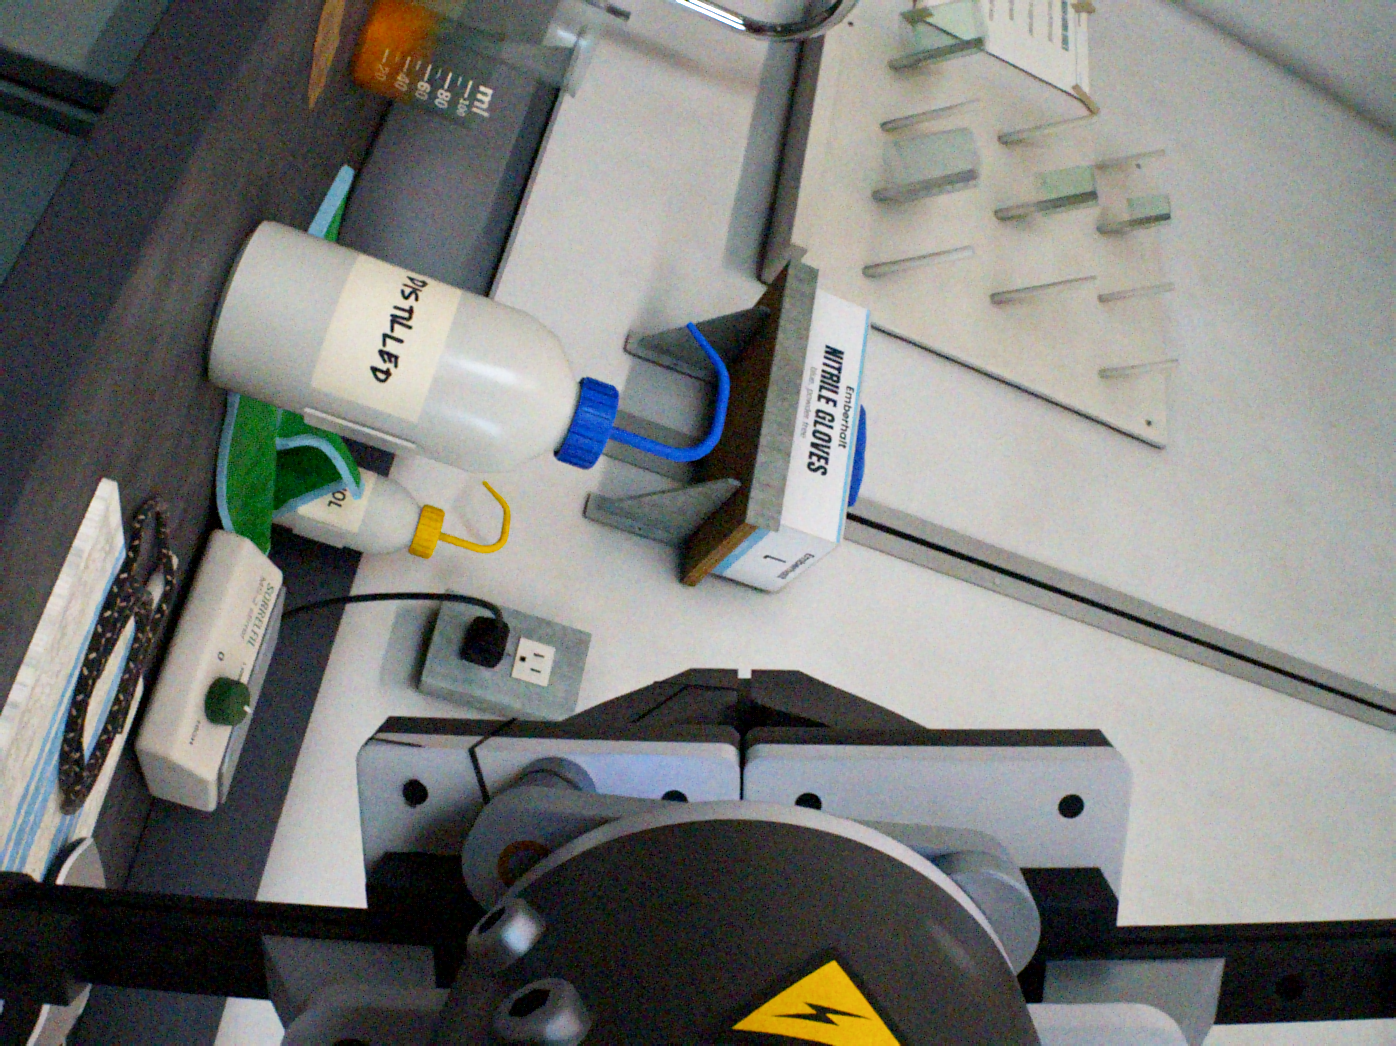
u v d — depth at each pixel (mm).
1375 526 1476
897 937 87
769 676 200
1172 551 1309
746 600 1076
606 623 1015
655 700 183
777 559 1014
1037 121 1502
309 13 422
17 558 290
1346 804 1267
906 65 1422
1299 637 1338
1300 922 126
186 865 797
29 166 368
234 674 642
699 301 1189
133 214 322
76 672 390
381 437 489
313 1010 108
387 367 470
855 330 1063
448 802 131
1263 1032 1106
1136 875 1121
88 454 331
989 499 1233
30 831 387
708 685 193
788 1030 71
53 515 313
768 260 1218
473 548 899
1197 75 1737
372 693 916
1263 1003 122
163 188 329
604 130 1231
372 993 109
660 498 1013
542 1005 73
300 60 441
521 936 89
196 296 410
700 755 129
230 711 616
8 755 325
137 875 781
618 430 530
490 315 491
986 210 1390
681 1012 74
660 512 1035
